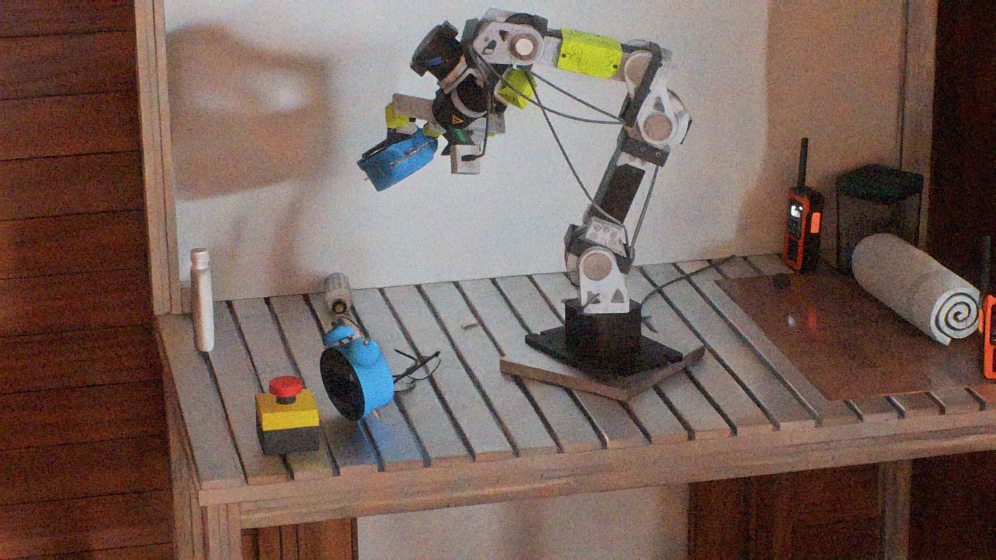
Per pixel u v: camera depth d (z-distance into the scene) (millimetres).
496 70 2962
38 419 3507
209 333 3177
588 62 2961
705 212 3502
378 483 2836
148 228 3279
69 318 3468
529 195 3431
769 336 3212
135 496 3579
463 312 3321
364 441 2891
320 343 3212
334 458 2851
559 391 3038
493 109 2966
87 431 3530
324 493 2824
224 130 3299
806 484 3831
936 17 3441
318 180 3353
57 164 3390
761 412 2963
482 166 3401
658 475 2929
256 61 3278
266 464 2828
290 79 3297
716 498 3832
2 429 3499
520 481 2889
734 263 3508
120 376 3514
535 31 2938
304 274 3393
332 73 3308
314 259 3389
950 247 3666
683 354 3108
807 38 3450
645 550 3846
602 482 2913
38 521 3558
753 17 3421
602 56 2959
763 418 2945
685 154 3465
